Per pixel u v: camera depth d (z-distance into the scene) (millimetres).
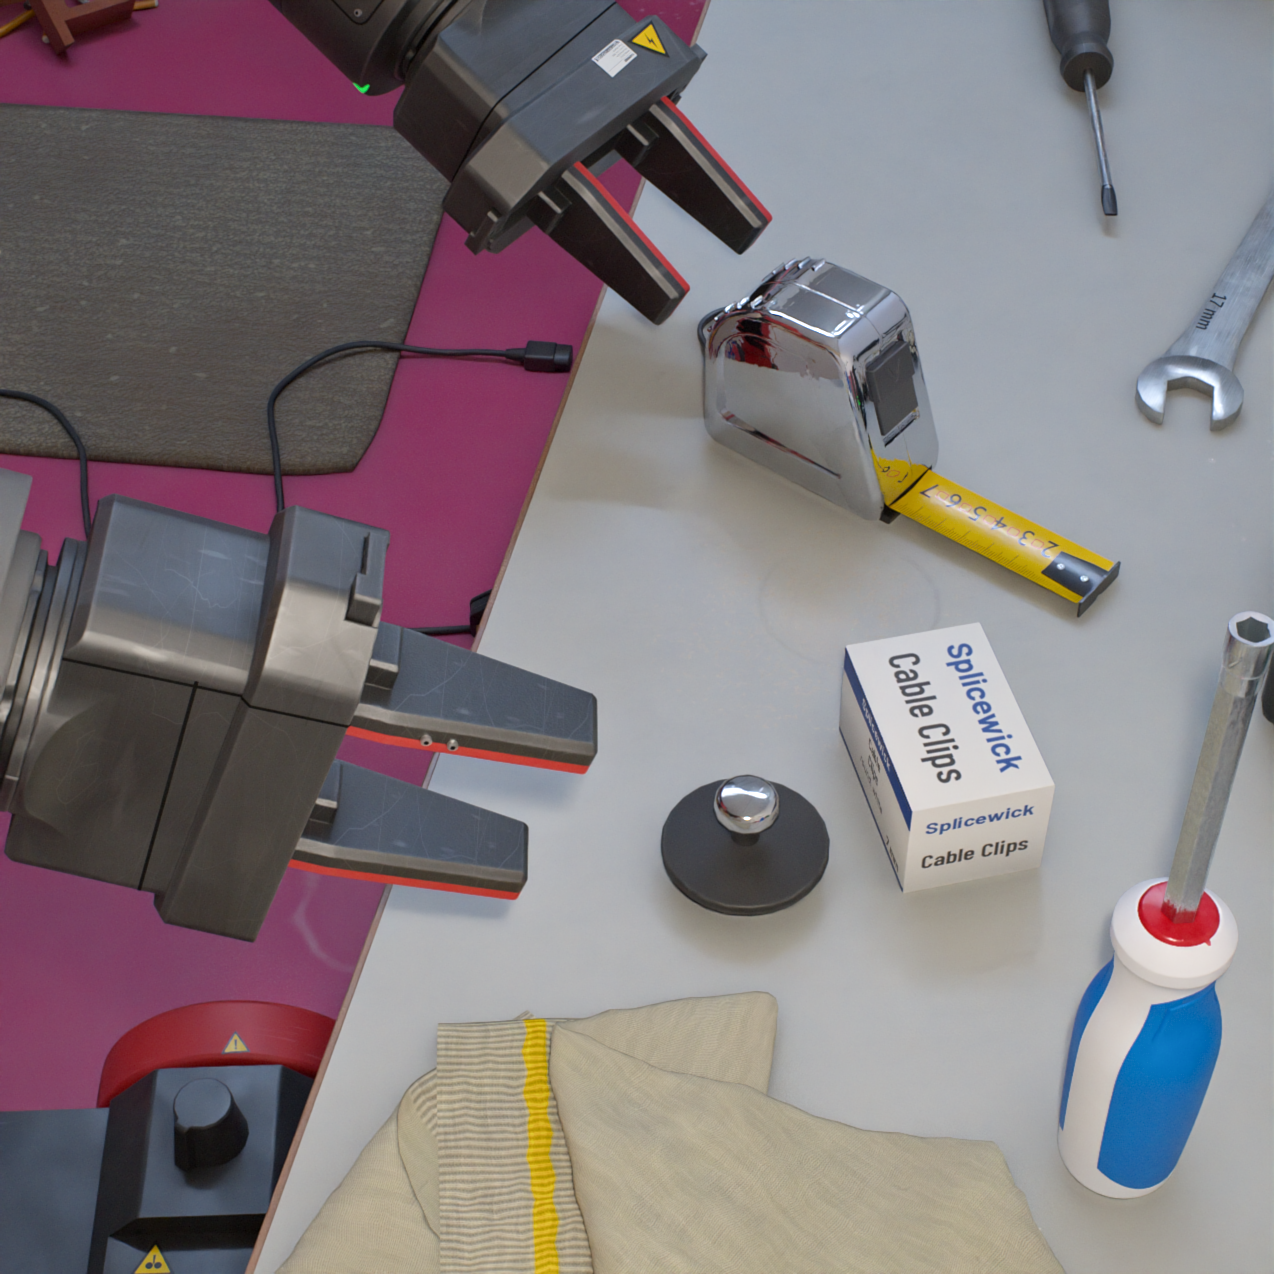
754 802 696
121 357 2286
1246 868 721
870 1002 688
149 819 536
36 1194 1460
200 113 2594
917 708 715
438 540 2113
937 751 703
